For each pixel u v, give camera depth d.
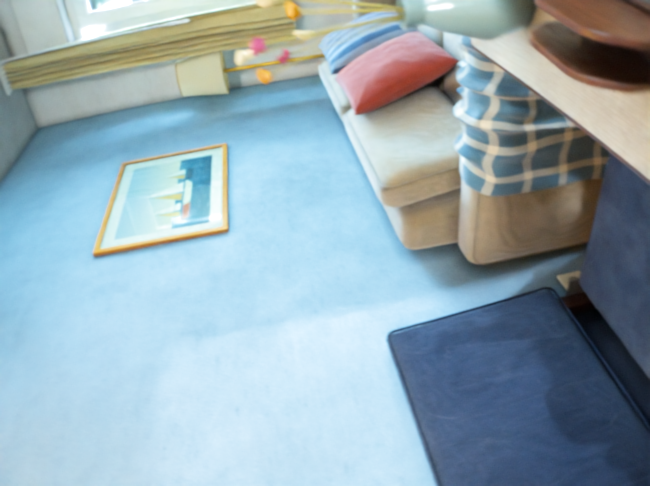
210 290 1.572
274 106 2.683
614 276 1.047
